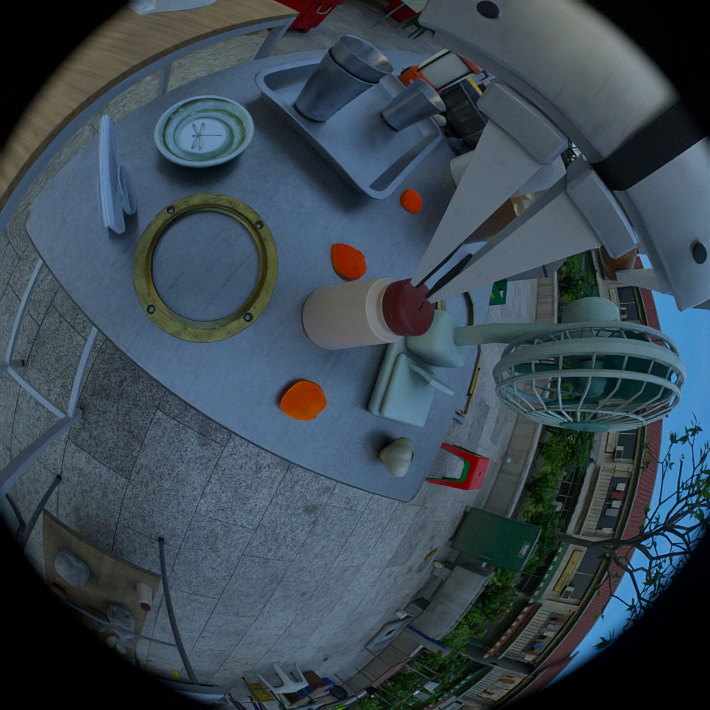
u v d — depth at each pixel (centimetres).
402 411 26.8
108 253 11.9
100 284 11.6
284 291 21.7
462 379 40.3
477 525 182.7
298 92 21.5
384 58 16.0
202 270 17.2
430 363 30.0
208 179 16.8
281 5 16.8
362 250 27.4
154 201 14.0
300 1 51.9
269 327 20.8
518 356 13.9
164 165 13.9
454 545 181.0
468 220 8.2
